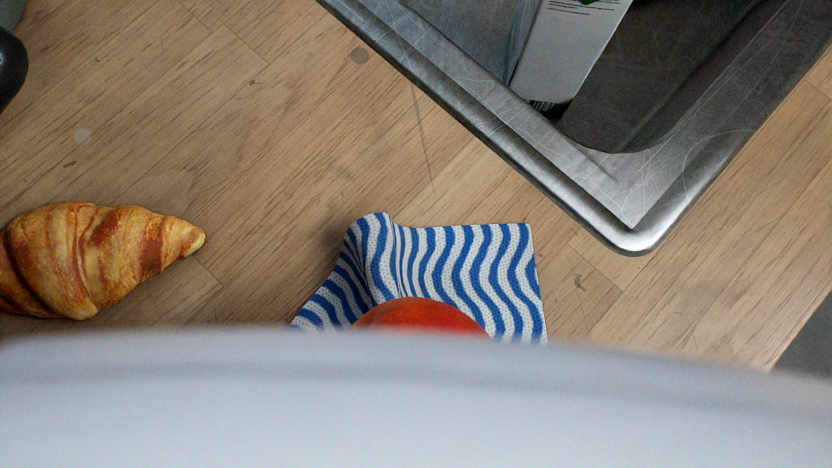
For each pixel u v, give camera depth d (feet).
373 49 1.261
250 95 1.230
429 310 0.647
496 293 1.134
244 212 1.168
